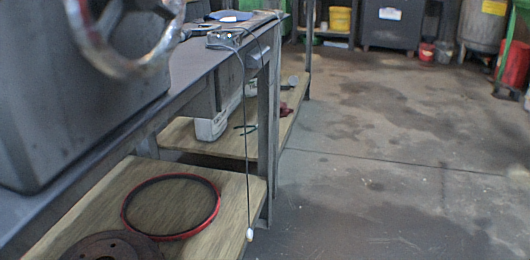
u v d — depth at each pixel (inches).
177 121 61.93
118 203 39.10
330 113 83.80
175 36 8.97
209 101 20.14
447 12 133.81
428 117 82.51
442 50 132.57
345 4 159.93
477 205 50.23
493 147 68.10
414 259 41.08
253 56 24.68
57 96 6.80
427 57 134.11
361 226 47.48
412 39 135.85
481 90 104.96
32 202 6.49
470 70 128.81
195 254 32.30
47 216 8.49
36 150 6.36
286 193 54.92
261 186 42.73
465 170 59.99
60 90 6.87
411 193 54.12
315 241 45.08
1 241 5.33
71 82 7.19
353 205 51.86
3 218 5.93
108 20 6.35
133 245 29.01
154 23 10.38
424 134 73.77
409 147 68.32
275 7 37.95
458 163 62.29
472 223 46.42
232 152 51.79
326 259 42.06
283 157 65.01
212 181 43.66
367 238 45.21
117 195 40.52
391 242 44.23
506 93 103.83
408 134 73.72
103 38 6.09
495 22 117.77
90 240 29.41
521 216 46.68
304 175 59.53
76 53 7.18
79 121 7.68
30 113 6.07
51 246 31.76
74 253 27.67
